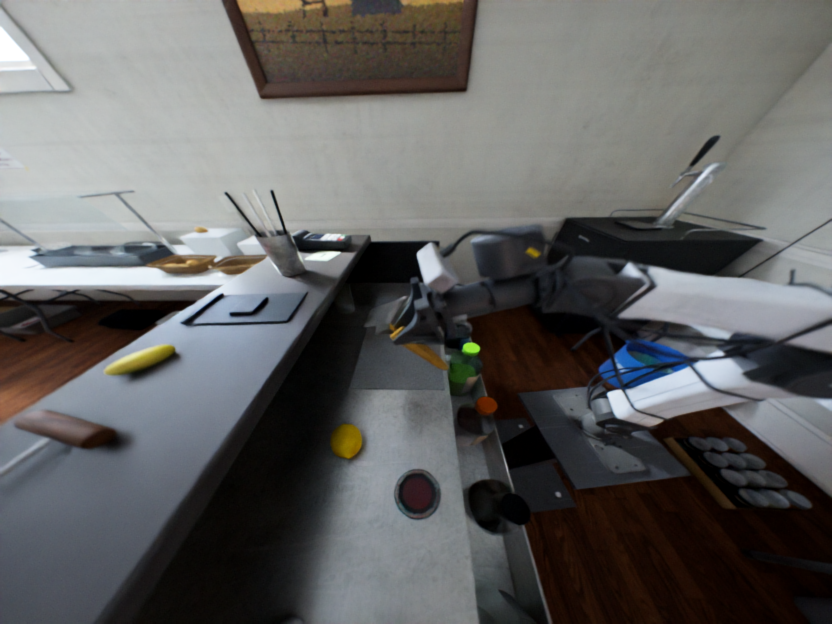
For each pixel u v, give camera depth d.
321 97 1.069
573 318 1.487
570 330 1.594
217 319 0.359
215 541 0.303
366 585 0.269
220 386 0.254
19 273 1.286
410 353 0.590
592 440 0.466
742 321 0.203
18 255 1.560
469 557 0.286
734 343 0.203
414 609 0.254
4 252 1.624
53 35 0.945
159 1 0.870
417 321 0.266
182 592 0.267
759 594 0.688
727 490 0.858
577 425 0.493
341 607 0.256
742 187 1.142
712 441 0.958
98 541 0.150
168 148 1.252
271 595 0.264
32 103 1.119
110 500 0.169
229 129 1.176
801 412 0.958
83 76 1.038
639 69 0.969
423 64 0.970
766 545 0.774
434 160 1.258
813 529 0.804
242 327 0.346
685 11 0.851
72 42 0.959
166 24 0.913
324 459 0.385
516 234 0.203
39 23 0.921
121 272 1.270
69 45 0.965
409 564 0.283
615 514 0.848
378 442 0.406
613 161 1.235
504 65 0.972
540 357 1.525
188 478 0.180
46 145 1.258
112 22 0.913
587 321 1.507
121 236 1.711
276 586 0.270
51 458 0.194
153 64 1.002
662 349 1.247
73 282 1.170
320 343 0.633
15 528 0.157
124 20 0.909
